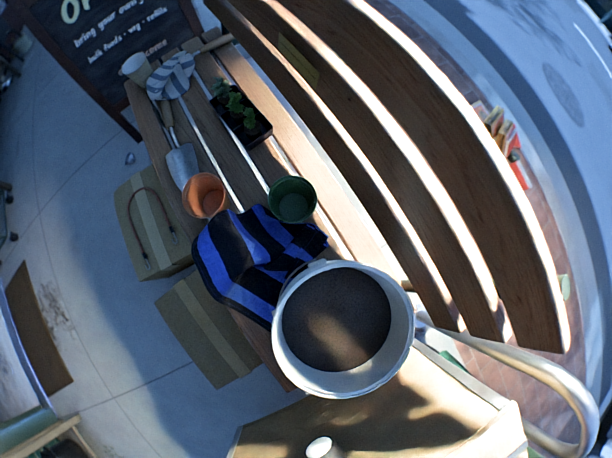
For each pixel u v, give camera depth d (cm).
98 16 45.7
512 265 18.6
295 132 55.0
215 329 72.1
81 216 98.6
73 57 51.0
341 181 101.0
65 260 95.6
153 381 89.2
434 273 33.8
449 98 16.8
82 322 91.7
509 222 17.2
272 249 47.0
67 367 87.5
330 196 53.1
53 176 101.6
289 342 37.7
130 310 93.4
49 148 104.1
